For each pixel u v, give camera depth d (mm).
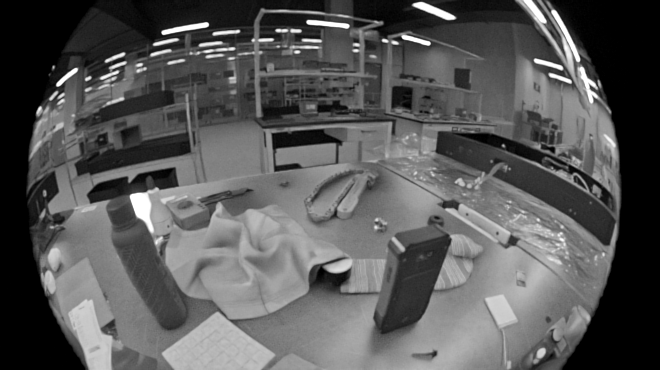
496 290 287
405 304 231
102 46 3447
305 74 1934
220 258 349
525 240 391
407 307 235
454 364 194
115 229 176
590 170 714
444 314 267
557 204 489
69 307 168
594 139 4265
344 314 282
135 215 195
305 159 3643
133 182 1604
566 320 170
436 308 278
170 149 1485
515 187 649
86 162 1261
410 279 213
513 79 4955
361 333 254
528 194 597
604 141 3519
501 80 5375
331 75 2069
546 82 5936
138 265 190
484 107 6272
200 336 226
